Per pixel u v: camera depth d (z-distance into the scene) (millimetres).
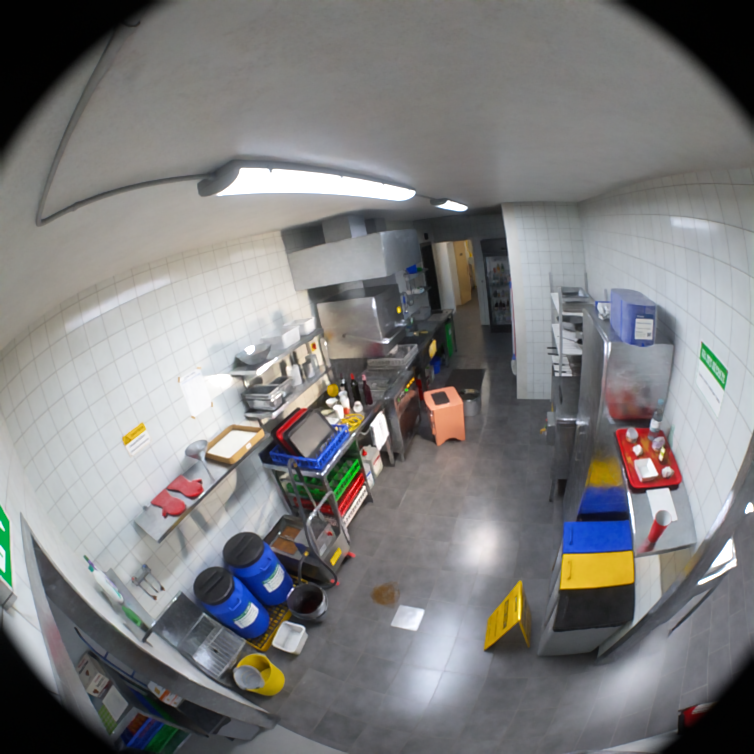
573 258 3447
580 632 1164
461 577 2305
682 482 967
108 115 119
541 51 194
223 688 1194
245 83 264
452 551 2568
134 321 1587
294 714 1242
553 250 3509
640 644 1087
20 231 142
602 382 1415
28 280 369
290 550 2517
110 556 1248
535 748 615
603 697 810
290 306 3039
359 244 2641
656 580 943
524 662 1459
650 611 830
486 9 105
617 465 1558
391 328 3392
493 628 1679
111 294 1389
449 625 1923
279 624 1985
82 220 399
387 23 169
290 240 2958
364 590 2344
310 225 3060
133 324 1582
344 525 2763
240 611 1727
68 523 989
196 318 2066
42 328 897
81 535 1067
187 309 1984
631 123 367
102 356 1378
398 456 3945
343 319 3230
